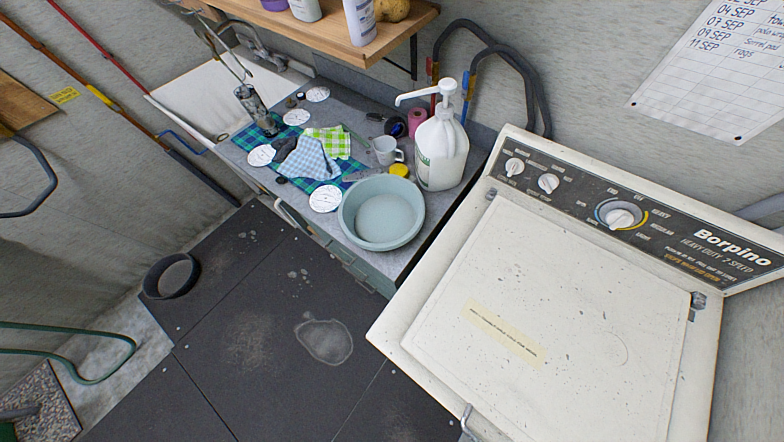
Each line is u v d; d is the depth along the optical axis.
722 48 0.419
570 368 0.538
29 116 0.972
